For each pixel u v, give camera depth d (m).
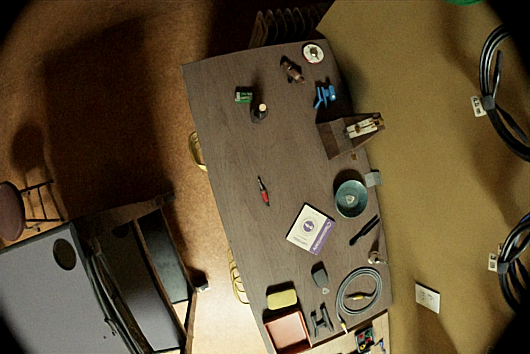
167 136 1.482
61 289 0.420
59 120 1.363
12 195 0.896
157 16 1.472
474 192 0.395
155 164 1.469
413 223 0.631
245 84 0.727
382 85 0.607
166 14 1.482
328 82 0.766
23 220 0.926
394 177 0.677
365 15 0.550
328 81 0.766
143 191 1.456
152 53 1.469
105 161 1.420
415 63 0.462
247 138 0.725
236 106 0.722
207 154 0.709
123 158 1.439
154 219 1.277
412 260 0.660
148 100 1.466
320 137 0.757
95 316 0.432
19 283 0.396
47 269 0.416
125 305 0.480
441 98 0.426
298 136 0.747
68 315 0.420
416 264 0.642
